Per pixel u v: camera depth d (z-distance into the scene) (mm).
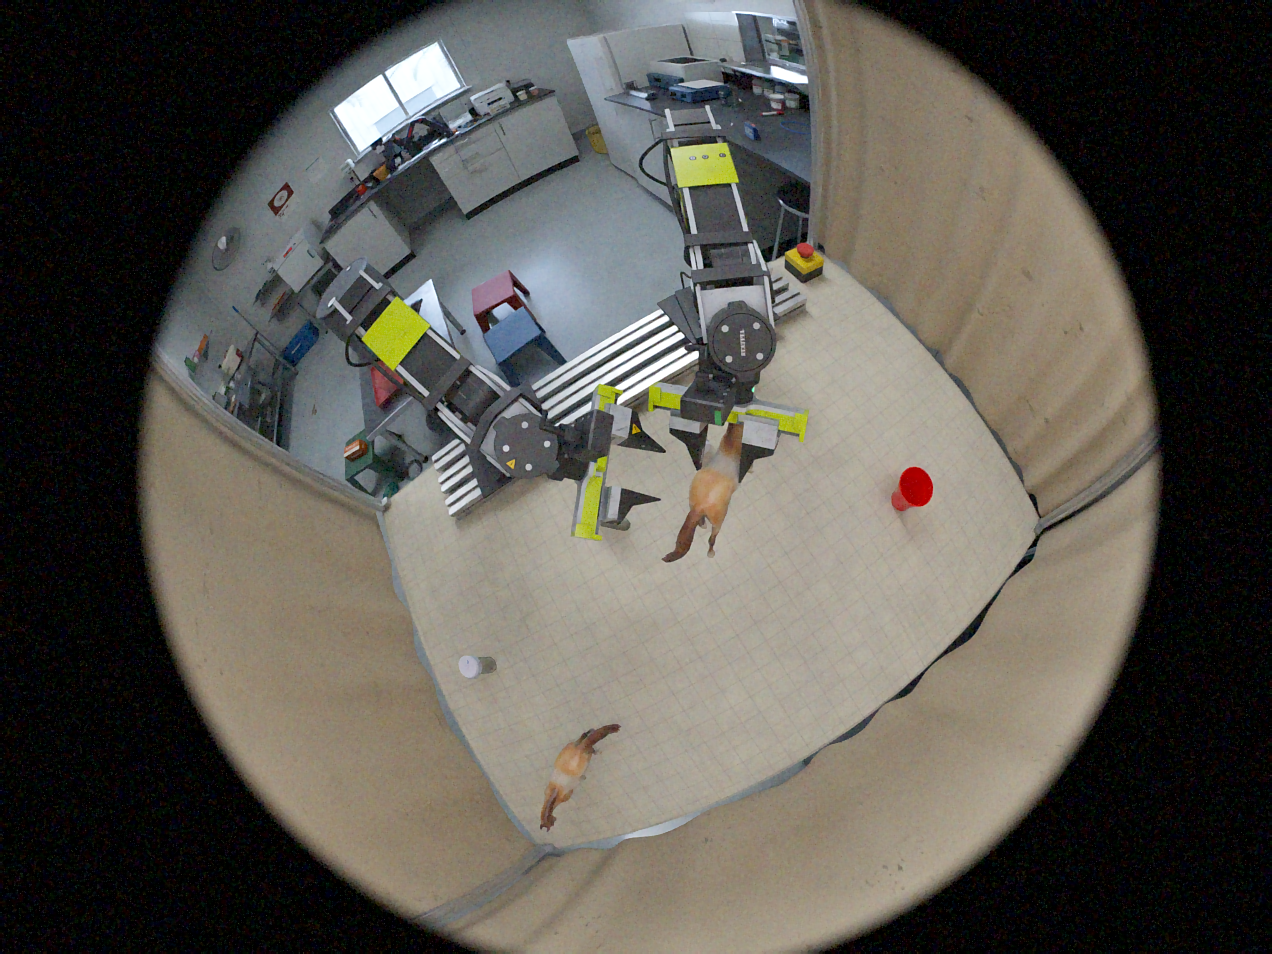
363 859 164
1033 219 255
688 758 590
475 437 392
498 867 399
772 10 663
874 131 450
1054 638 256
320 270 2351
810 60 370
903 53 175
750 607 667
